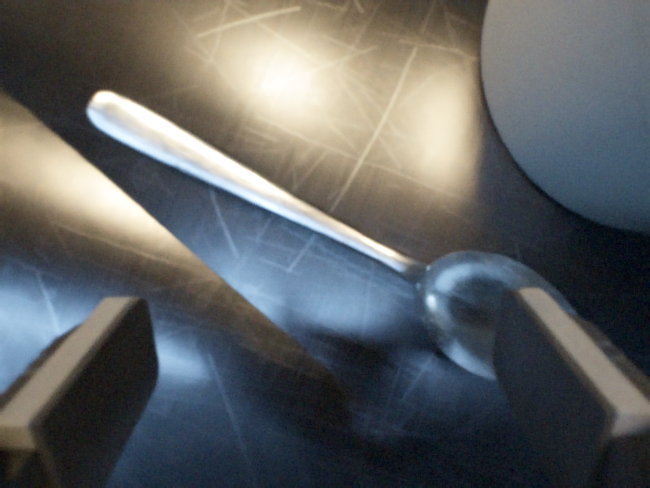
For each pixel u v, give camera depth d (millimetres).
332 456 163
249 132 165
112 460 78
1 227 161
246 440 162
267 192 154
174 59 165
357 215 166
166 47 165
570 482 68
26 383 73
